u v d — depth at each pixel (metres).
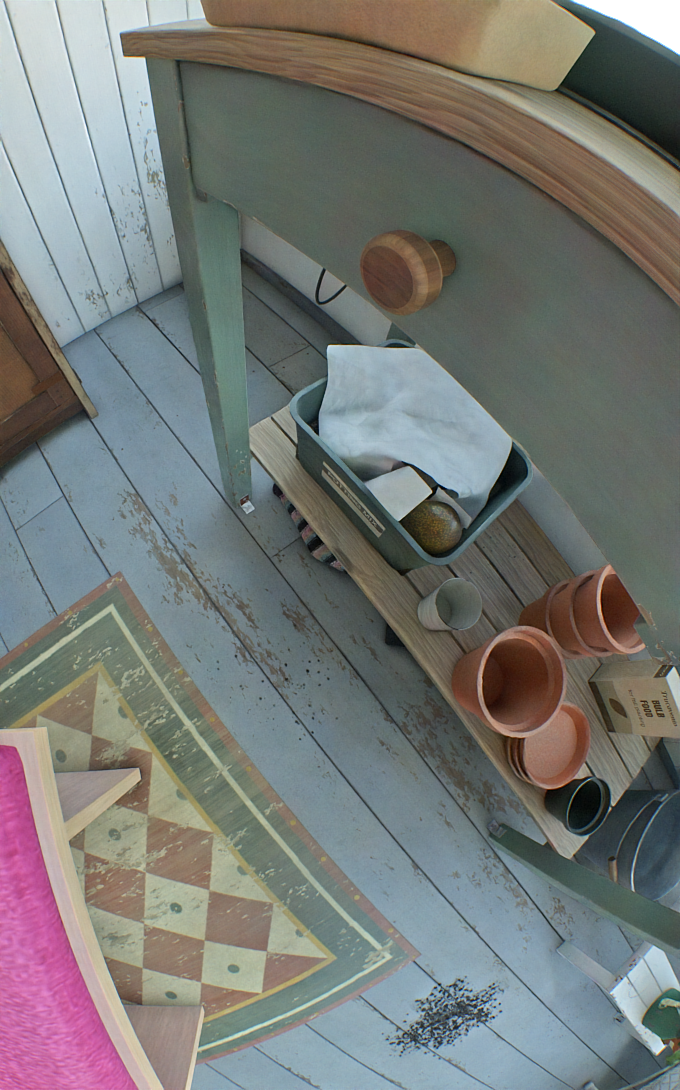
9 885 0.260
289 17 0.079
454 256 0.132
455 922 0.622
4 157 0.485
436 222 0.126
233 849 0.684
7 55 0.290
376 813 0.706
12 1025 0.191
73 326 0.986
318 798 0.717
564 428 0.140
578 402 0.127
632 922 0.261
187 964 0.598
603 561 0.683
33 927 0.256
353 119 0.112
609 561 0.153
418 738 0.748
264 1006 0.563
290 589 0.833
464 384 0.176
